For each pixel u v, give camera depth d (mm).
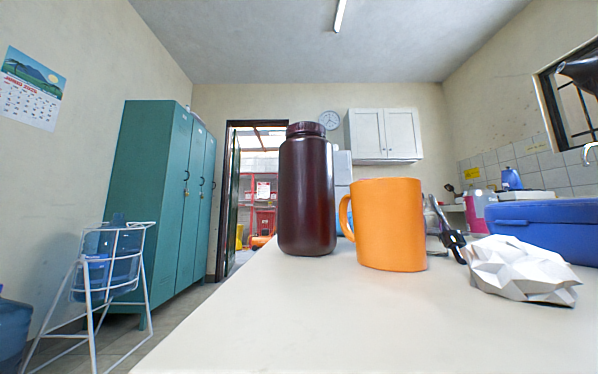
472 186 2328
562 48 1542
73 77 1314
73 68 1314
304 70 2575
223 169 2584
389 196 200
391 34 2063
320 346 83
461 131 2482
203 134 2213
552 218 233
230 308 116
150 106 1694
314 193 268
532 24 1738
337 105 2750
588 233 207
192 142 1976
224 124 2714
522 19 1814
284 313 110
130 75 1768
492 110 2091
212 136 2452
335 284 157
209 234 2427
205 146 2268
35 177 1121
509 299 129
